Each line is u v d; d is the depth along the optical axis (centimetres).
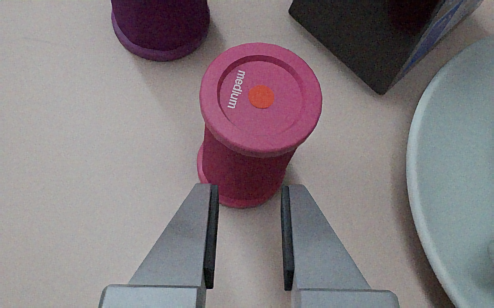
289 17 23.1
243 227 19.2
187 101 21.0
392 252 19.4
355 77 22.2
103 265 18.1
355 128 21.3
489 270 18.3
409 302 18.7
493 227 19.2
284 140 13.7
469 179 19.8
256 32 22.6
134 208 19.0
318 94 14.3
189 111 20.8
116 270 18.1
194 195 13.9
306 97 14.3
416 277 19.1
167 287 11.2
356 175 20.4
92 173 19.4
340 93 21.8
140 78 21.2
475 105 20.8
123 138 20.1
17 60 20.9
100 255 18.2
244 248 18.9
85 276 17.9
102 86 20.8
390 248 19.4
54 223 18.5
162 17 18.9
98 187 19.2
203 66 21.7
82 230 18.5
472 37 23.7
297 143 13.7
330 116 21.4
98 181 19.3
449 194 19.1
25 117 20.0
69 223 18.6
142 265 12.0
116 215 18.9
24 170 19.2
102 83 20.9
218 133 13.6
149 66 21.4
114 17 21.5
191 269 11.9
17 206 18.6
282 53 14.7
